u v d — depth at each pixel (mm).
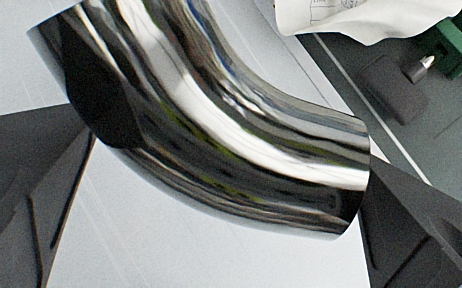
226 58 85
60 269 141
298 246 174
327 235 100
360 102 210
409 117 196
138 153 76
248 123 85
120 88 69
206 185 82
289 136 90
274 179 87
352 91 211
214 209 87
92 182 157
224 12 207
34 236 56
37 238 56
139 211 159
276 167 87
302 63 208
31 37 65
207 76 79
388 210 99
